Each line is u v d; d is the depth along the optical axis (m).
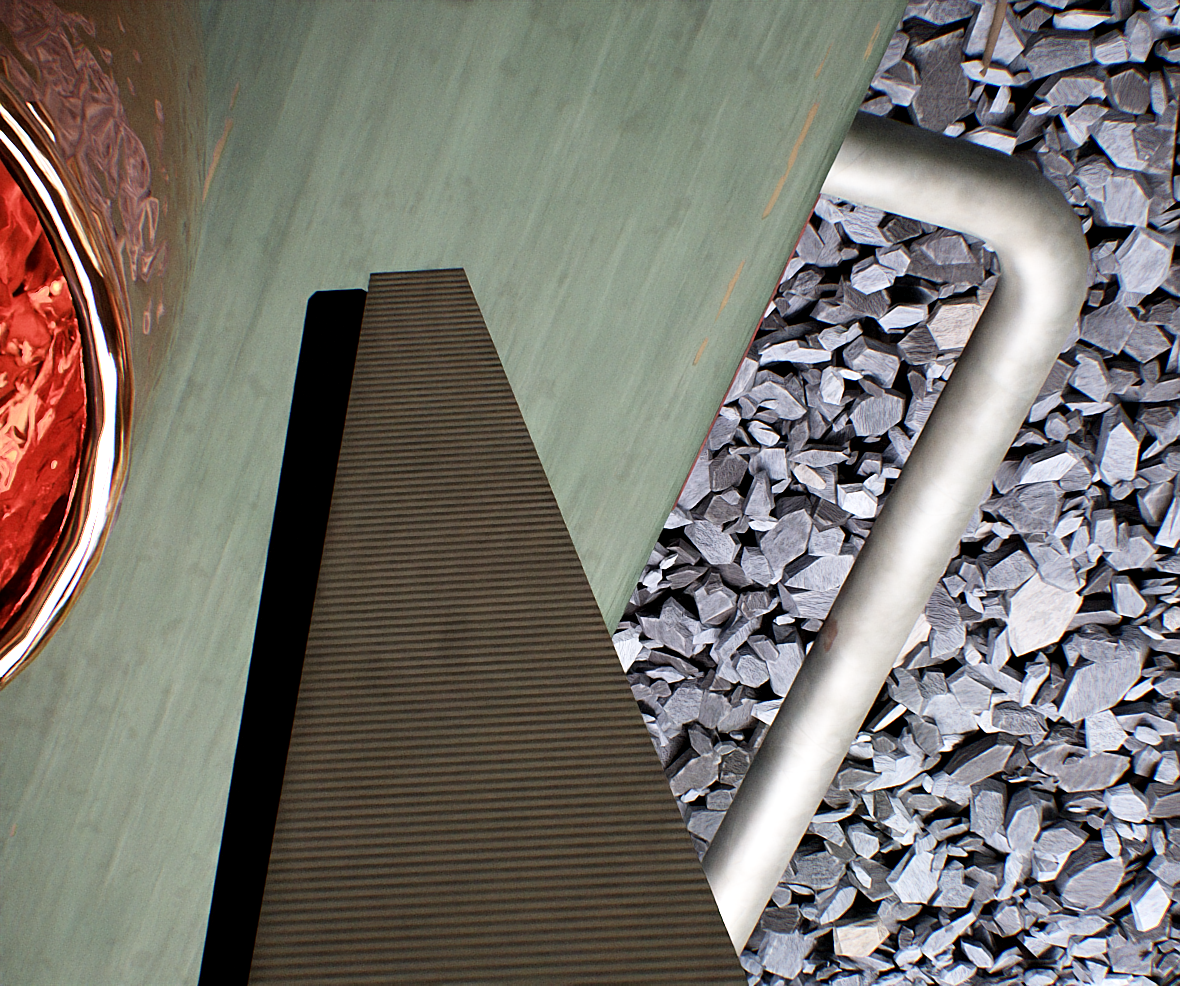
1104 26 1.057
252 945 0.080
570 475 0.361
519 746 0.081
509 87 0.332
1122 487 1.135
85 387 0.237
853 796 1.220
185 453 0.356
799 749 0.413
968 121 1.075
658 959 0.074
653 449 0.360
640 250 0.344
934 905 1.247
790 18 0.329
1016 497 1.140
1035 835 1.231
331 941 0.075
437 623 0.086
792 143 0.338
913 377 1.114
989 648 1.180
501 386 0.097
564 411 0.356
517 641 0.085
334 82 0.330
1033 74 1.040
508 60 0.330
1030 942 1.279
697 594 1.158
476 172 0.338
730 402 1.135
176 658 0.373
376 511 0.091
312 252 0.342
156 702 0.376
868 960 1.271
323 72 0.330
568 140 0.336
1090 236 1.094
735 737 1.203
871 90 1.041
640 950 0.074
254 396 0.352
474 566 0.088
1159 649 1.183
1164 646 1.181
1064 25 1.038
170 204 0.248
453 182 0.338
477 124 0.334
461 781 0.080
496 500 0.091
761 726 1.192
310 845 0.079
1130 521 1.161
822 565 1.152
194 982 0.403
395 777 0.081
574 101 0.333
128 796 0.385
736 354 0.354
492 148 0.336
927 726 1.203
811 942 1.272
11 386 0.298
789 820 0.419
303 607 0.090
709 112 0.335
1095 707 1.199
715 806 1.216
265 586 0.092
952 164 0.365
